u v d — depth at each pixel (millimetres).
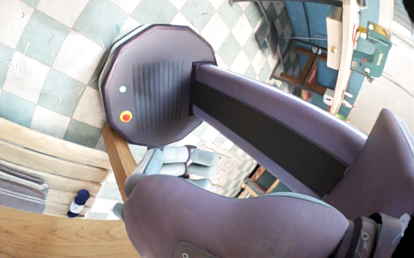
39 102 628
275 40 1125
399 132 73
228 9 910
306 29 1236
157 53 586
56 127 729
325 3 431
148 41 545
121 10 640
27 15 429
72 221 284
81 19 571
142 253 64
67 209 748
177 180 67
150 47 561
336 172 267
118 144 709
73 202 697
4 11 352
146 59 576
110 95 570
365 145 188
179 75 683
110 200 1190
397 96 626
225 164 1897
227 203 52
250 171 2649
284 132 394
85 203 738
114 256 270
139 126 702
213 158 133
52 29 523
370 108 1175
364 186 108
